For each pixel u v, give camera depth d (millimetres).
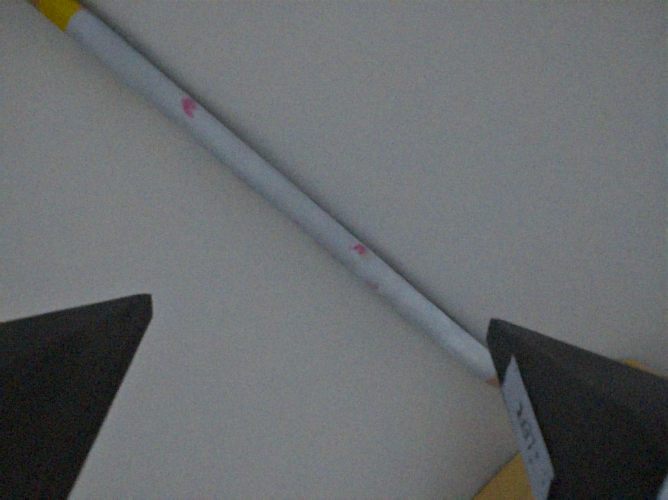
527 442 91
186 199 145
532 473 88
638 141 120
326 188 137
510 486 161
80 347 81
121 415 187
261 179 130
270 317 158
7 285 168
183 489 200
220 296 157
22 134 143
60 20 120
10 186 151
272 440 181
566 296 140
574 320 143
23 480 67
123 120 137
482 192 131
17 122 142
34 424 69
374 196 136
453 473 175
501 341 108
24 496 68
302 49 122
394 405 166
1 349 68
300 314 156
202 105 132
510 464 166
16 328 78
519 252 137
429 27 116
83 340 82
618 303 139
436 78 121
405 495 183
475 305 146
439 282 144
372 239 141
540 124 122
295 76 125
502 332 108
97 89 134
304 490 190
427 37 117
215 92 130
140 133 138
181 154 139
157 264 156
